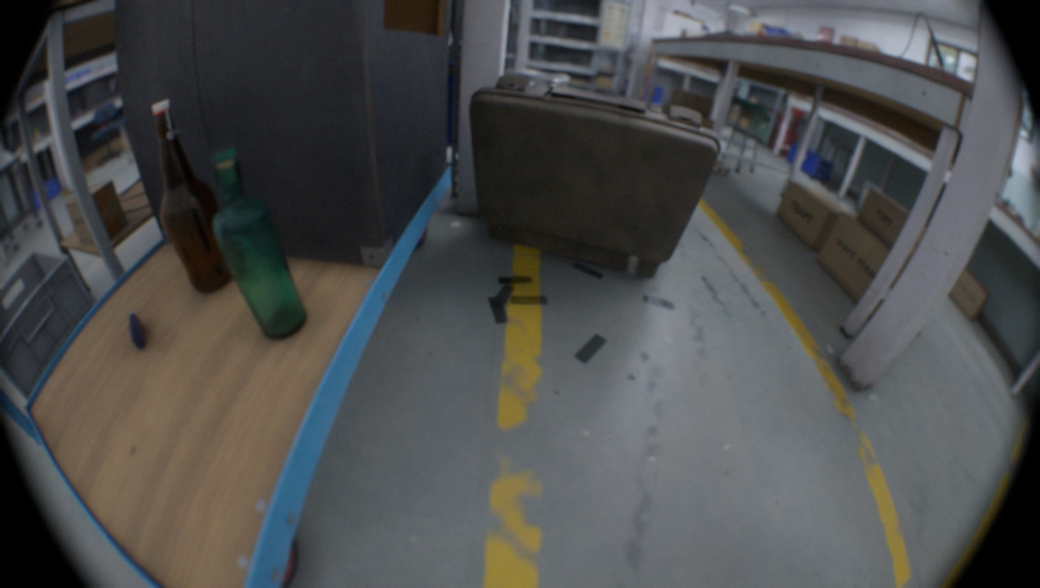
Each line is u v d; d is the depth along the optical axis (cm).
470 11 61.1
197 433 20.9
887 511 23.8
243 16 23.3
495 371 53.3
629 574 27.9
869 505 26.7
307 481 23.7
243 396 26.2
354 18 25.9
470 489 37.0
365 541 28.8
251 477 19.8
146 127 29.7
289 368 30.4
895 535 18.8
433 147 63.7
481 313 64.1
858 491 29.9
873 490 28.7
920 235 55.1
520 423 46.0
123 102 25.5
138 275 36.4
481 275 73.6
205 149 33.9
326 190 38.8
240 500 17.7
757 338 63.3
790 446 40.9
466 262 77.0
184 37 22.6
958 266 25.8
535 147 57.7
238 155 35.0
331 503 31.8
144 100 26.6
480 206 73.5
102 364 20.7
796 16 263.7
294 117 32.5
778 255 97.7
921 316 34.2
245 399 26.0
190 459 18.5
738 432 44.5
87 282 47.6
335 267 45.5
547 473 39.8
